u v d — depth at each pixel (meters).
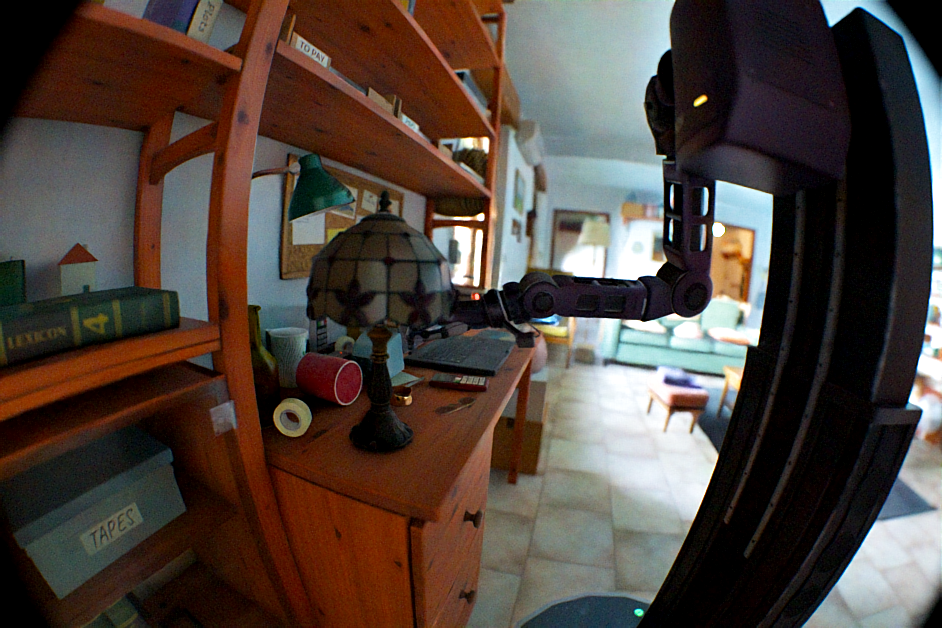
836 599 0.620
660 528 1.238
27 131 0.140
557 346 4.515
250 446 0.382
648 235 6.170
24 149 0.147
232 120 0.281
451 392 0.696
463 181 1.113
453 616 0.587
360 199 1.023
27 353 0.127
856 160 0.193
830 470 0.225
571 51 2.036
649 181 5.312
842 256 0.233
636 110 2.841
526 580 1.005
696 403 2.029
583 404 2.615
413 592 0.407
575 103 2.949
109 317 0.209
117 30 0.112
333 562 0.429
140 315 0.243
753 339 3.150
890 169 0.150
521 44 2.028
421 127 1.237
